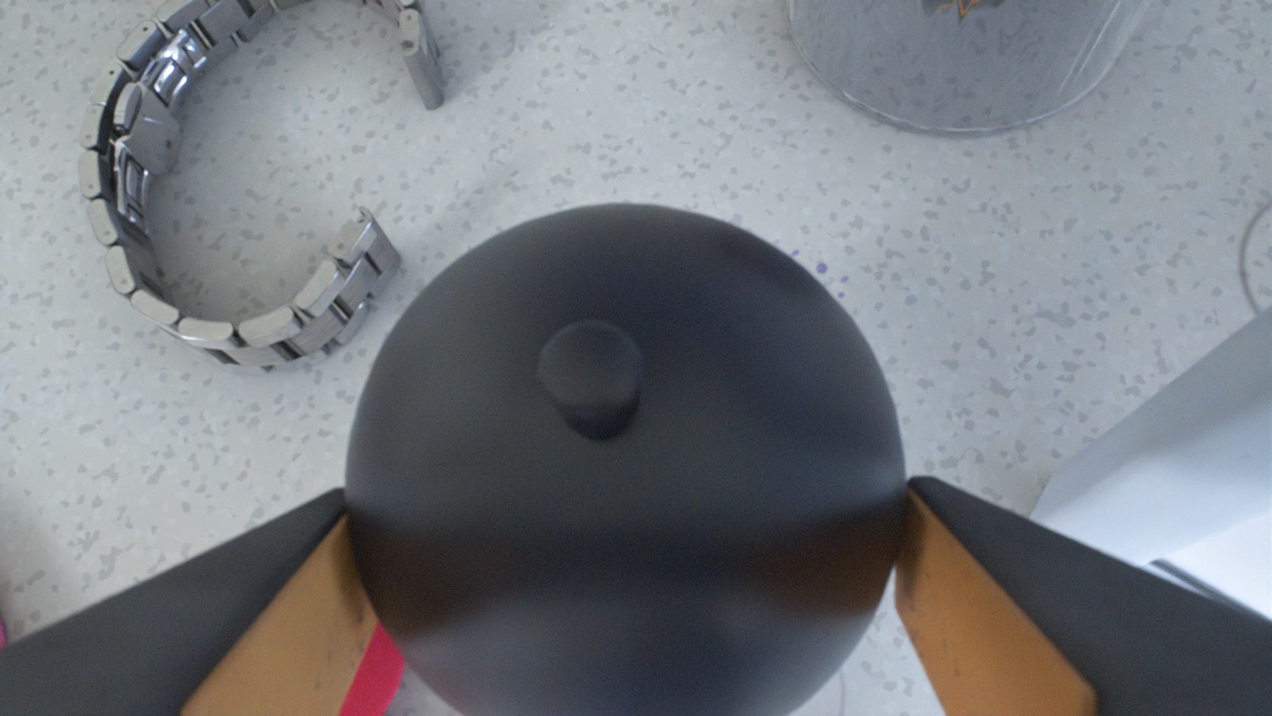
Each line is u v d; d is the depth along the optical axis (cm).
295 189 28.1
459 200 27.6
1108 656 8.6
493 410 11.0
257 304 27.0
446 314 12.0
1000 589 10.2
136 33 27.2
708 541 10.7
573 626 10.7
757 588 10.9
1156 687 8.0
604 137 27.9
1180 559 21.3
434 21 29.5
